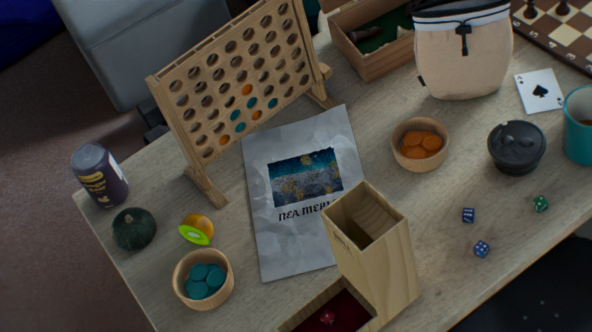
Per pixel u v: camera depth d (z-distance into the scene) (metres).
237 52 1.192
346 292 1.154
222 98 1.226
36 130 2.596
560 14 1.379
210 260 1.232
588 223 1.883
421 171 1.255
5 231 2.361
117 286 2.160
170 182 1.354
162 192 1.345
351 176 1.281
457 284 1.130
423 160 1.230
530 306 1.787
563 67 1.328
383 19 1.476
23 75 2.777
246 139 1.375
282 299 1.173
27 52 2.819
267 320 1.158
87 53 2.335
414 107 1.343
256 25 1.187
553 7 1.398
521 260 1.132
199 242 1.256
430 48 1.241
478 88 1.299
